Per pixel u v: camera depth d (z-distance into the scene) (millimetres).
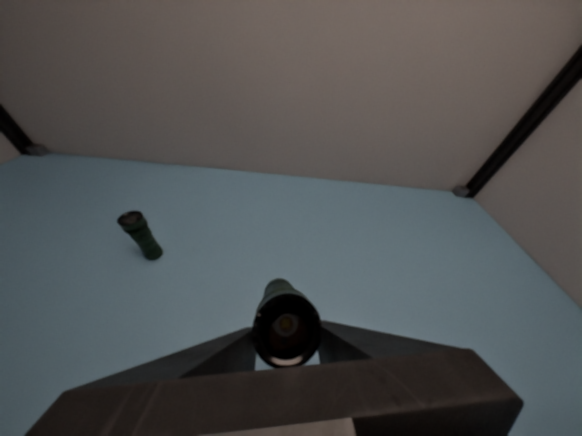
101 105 508
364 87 462
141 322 300
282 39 408
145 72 455
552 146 450
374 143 553
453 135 530
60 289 323
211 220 464
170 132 551
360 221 508
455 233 509
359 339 55
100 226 422
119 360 265
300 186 596
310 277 381
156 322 302
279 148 573
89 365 258
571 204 411
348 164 601
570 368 307
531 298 391
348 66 436
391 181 637
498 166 557
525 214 491
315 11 378
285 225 474
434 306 361
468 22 381
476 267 435
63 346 270
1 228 395
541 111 456
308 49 418
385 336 56
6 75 467
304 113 506
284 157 592
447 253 457
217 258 392
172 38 413
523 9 365
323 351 93
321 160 595
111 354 269
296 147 569
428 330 330
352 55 422
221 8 380
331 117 510
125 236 409
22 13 392
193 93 482
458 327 338
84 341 276
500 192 555
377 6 371
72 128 552
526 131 494
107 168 573
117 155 606
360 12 377
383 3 368
